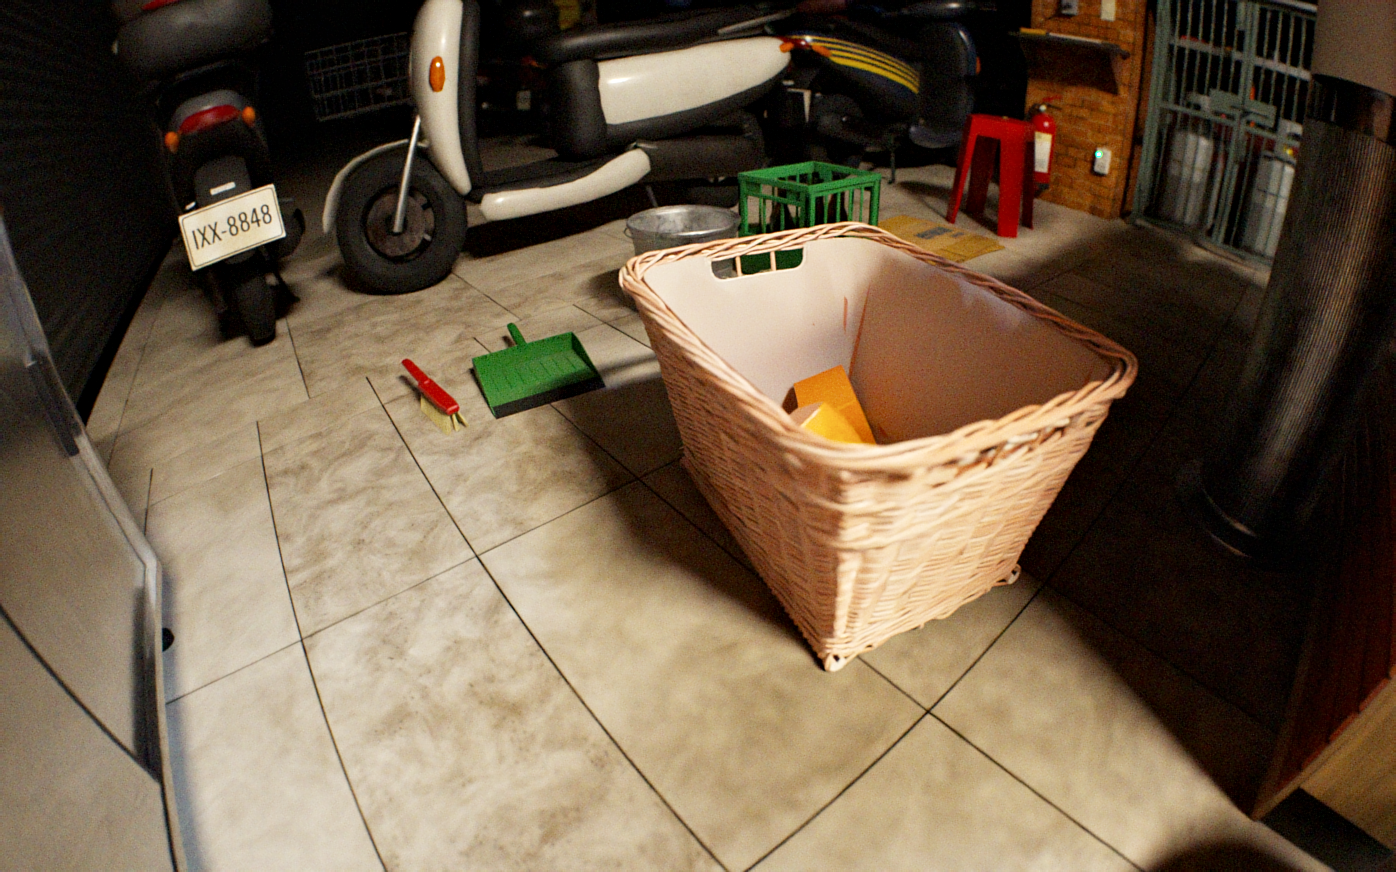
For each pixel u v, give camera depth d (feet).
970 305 2.777
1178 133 7.710
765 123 12.345
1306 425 2.240
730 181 8.127
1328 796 1.257
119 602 1.887
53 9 4.497
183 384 4.895
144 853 1.123
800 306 3.395
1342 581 1.893
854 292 3.452
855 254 3.368
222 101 3.610
